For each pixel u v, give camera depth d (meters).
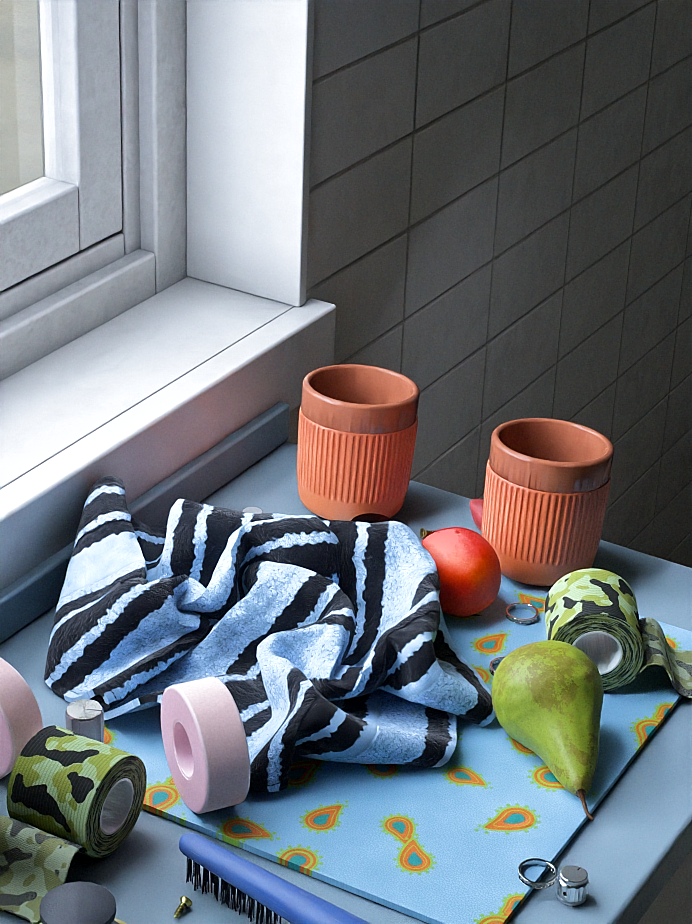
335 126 1.505
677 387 2.332
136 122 1.487
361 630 1.262
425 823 1.120
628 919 1.082
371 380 1.422
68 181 1.452
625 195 2.035
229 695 1.099
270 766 1.128
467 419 1.852
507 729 1.173
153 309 1.518
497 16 1.685
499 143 1.753
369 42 1.515
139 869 1.085
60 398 1.387
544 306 1.934
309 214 1.508
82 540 1.278
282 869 1.089
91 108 1.436
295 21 1.432
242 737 1.089
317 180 1.504
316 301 1.539
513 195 1.807
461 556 1.278
